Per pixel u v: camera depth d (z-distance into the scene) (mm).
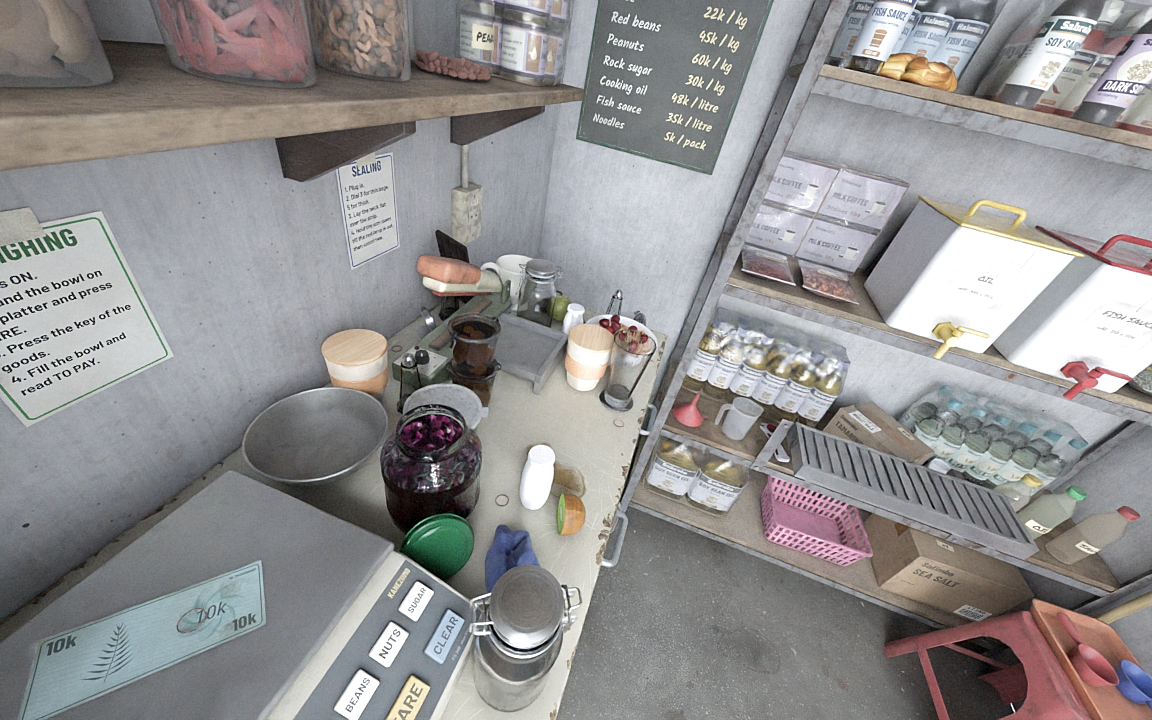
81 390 407
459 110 466
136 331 434
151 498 509
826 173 1084
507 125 782
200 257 470
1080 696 945
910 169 1116
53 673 309
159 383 474
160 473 509
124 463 467
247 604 364
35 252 348
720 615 1394
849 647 1389
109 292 403
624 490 1722
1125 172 995
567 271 1595
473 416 631
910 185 1134
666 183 1321
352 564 405
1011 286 845
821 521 1649
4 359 351
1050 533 1269
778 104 1103
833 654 1362
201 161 440
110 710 299
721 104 1159
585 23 1167
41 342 369
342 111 326
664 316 1569
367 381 649
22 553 408
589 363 775
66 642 323
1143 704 958
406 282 852
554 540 575
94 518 457
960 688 1351
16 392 365
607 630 1295
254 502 435
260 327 571
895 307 948
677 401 1440
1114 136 702
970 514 1019
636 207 1389
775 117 1119
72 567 453
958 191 1109
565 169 1395
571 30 1186
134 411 459
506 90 572
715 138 1206
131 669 318
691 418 1347
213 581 372
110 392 432
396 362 725
